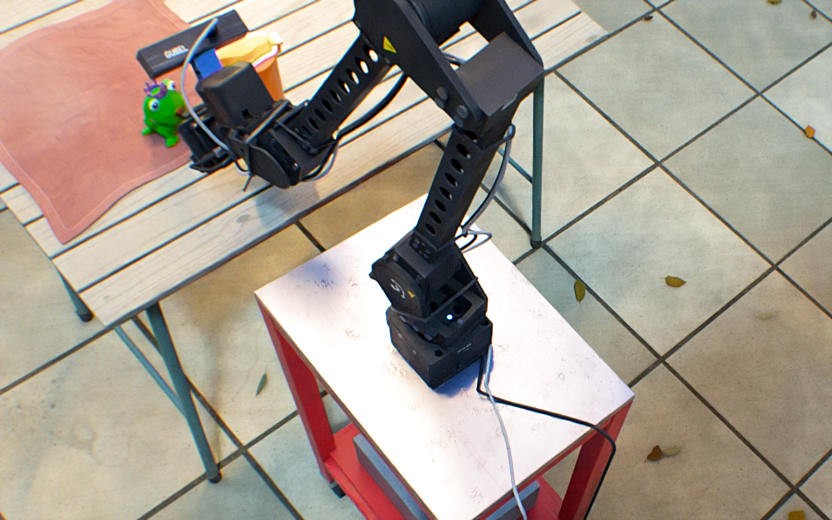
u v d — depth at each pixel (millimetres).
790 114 2478
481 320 1091
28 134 1256
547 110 2366
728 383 2044
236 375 1893
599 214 2225
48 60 1319
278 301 1148
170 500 1752
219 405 1857
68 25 1359
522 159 2275
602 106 2398
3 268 1938
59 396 1821
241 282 2001
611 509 1863
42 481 1736
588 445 1292
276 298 1150
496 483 1072
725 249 2225
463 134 751
